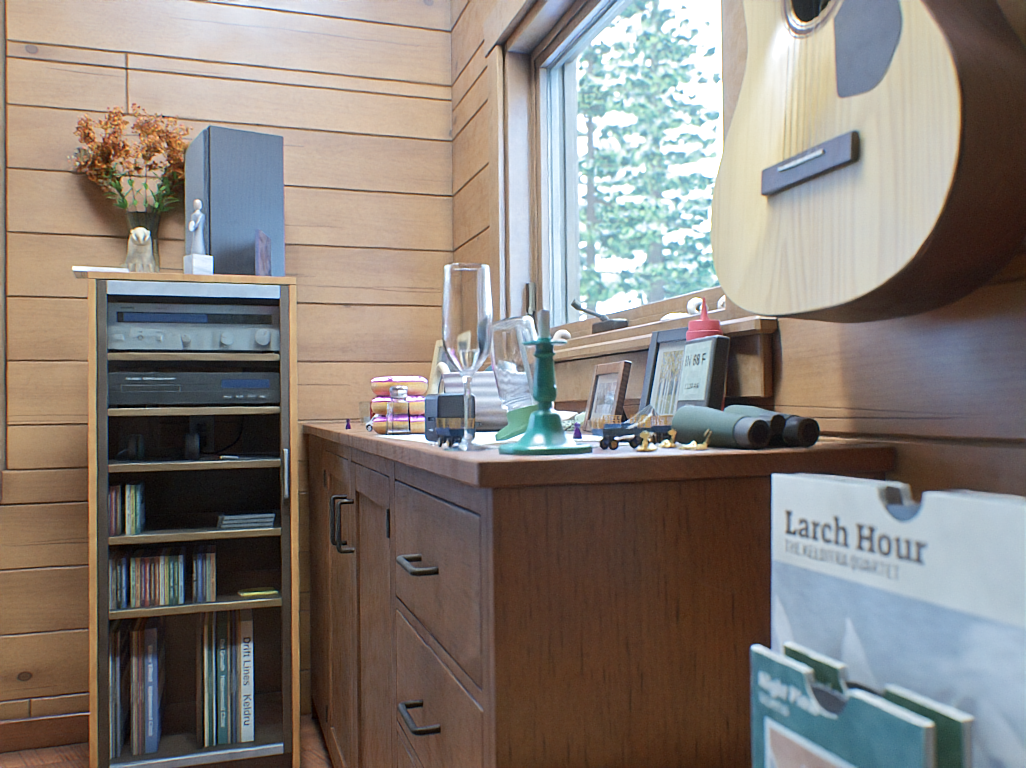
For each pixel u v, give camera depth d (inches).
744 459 37.03
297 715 90.49
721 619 36.98
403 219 114.56
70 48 102.70
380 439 55.00
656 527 36.11
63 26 102.44
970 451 35.80
